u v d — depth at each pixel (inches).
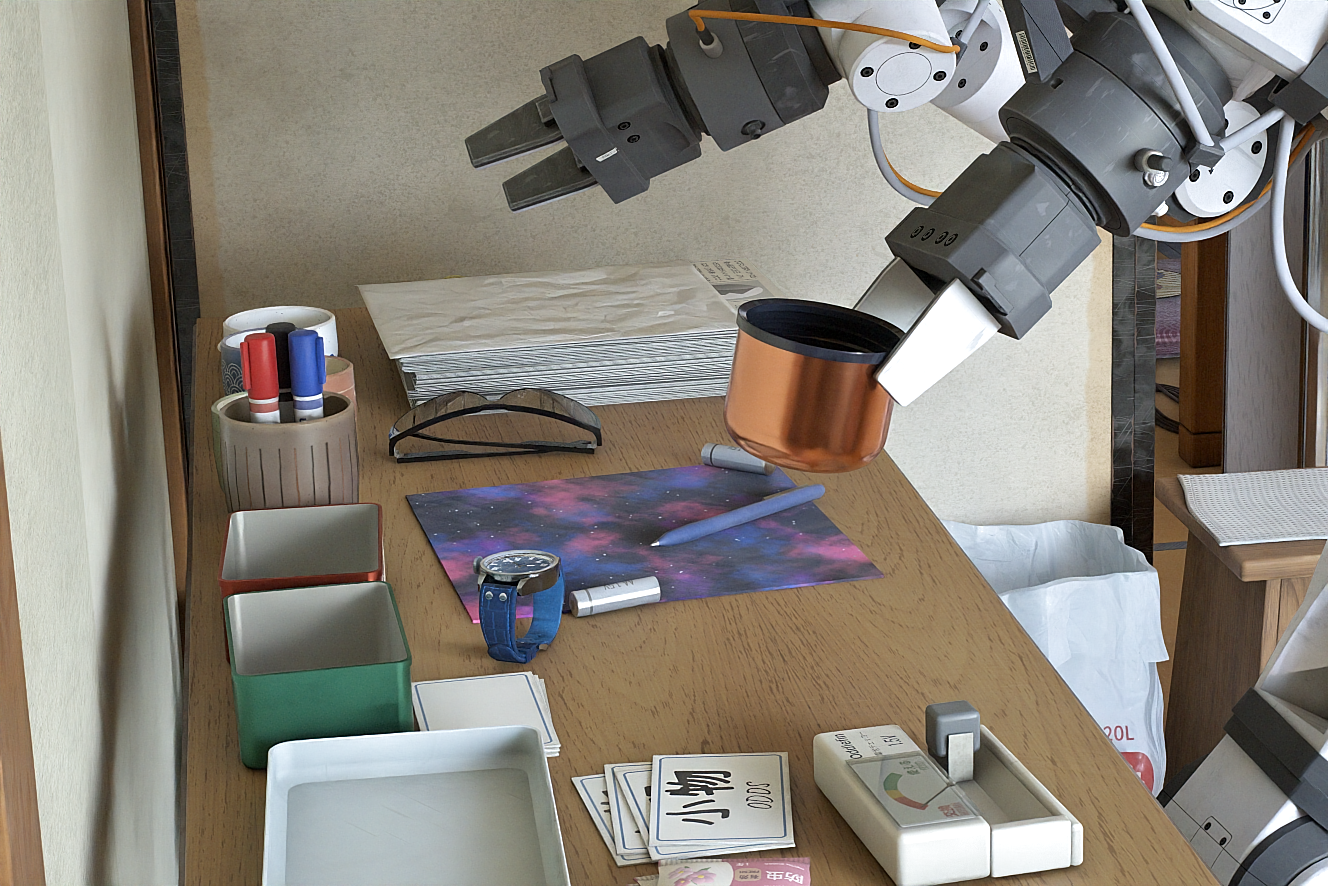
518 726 61.65
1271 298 138.19
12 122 53.77
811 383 54.98
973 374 120.24
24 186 55.46
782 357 55.03
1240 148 75.31
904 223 57.92
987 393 120.55
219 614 71.79
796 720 63.91
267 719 61.91
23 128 56.25
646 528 76.81
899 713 64.09
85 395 69.00
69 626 58.63
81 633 61.86
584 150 70.92
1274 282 137.42
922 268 57.49
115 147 93.07
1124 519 122.80
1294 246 133.04
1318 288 130.68
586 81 70.62
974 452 121.16
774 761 61.24
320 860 57.48
